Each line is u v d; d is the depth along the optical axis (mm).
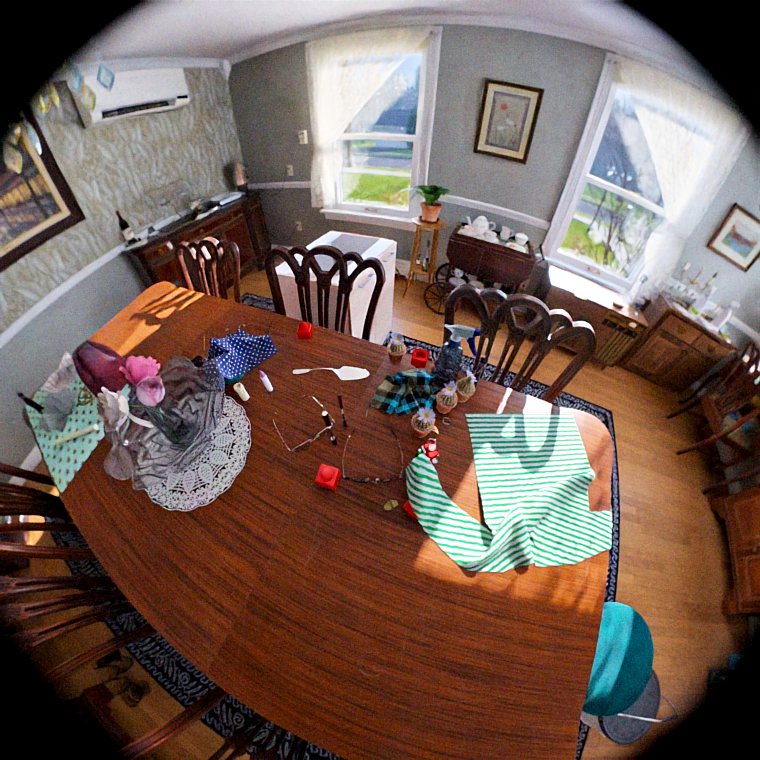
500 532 500
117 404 386
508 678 323
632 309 1529
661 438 1487
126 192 1272
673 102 569
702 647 556
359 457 639
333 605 429
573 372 746
